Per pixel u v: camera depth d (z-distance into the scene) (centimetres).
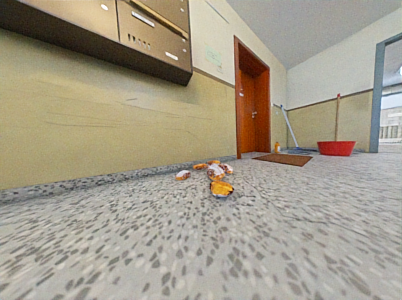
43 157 38.7
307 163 78.3
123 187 44.5
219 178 46.8
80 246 19.0
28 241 20.3
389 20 105.6
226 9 92.7
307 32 121.1
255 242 18.7
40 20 31.6
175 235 20.7
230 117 99.8
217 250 17.6
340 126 138.4
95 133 46.6
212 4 83.4
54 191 39.8
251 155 129.9
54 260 16.8
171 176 57.3
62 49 40.6
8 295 12.9
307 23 111.7
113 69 49.5
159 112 62.1
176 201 32.7
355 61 124.7
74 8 33.0
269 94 144.9
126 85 52.6
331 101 143.7
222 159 93.7
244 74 147.2
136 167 56.1
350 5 97.6
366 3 96.5
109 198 35.7
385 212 25.2
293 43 134.5
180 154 70.8
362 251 16.7
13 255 17.7
